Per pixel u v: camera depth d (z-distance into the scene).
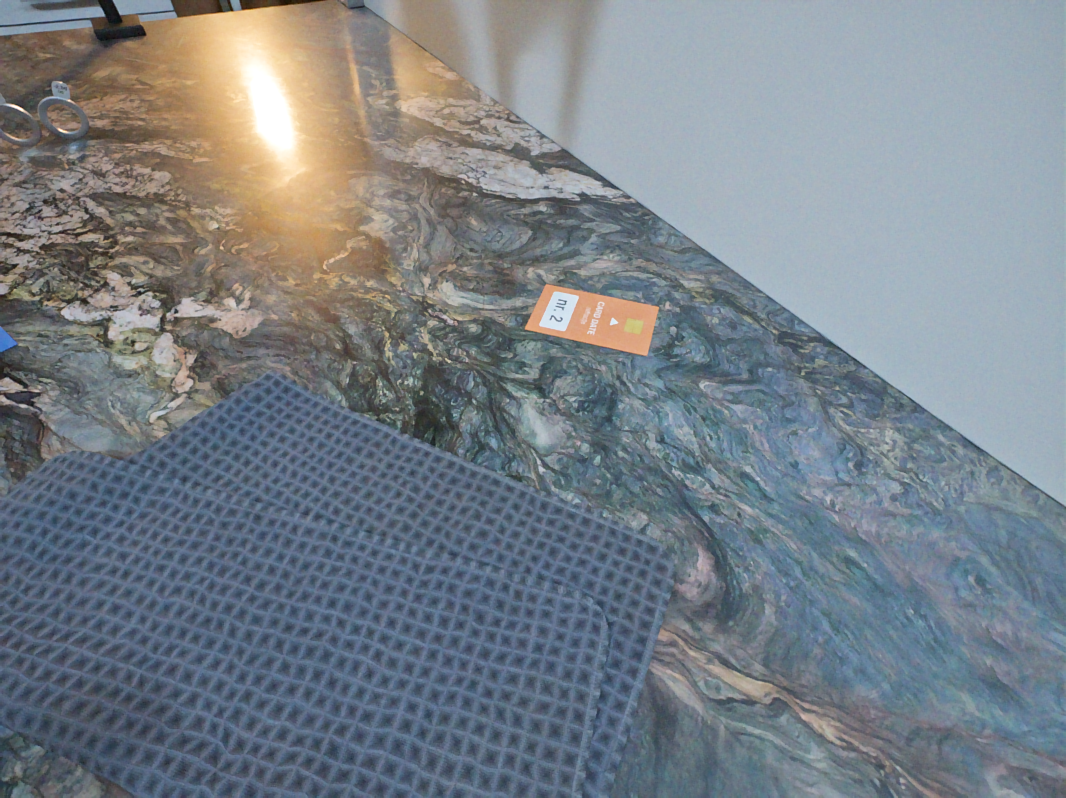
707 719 0.224
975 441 0.316
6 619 0.242
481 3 0.586
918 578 0.264
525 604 0.250
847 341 0.362
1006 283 0.274
